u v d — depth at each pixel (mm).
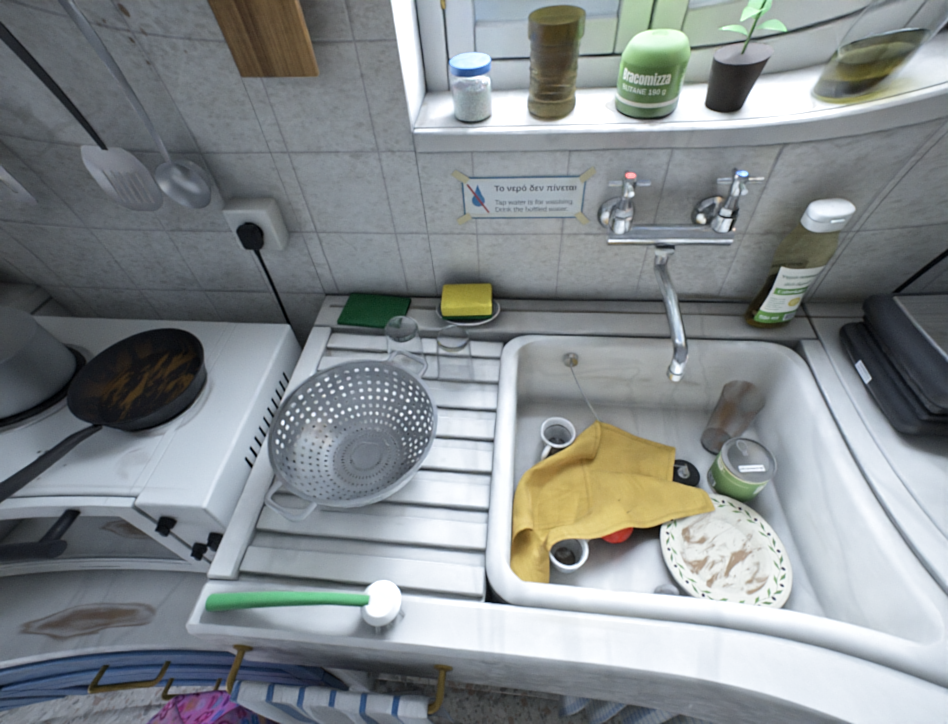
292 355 974
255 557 694
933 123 700
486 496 738
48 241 1008
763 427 924
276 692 646
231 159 822
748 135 700
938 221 794
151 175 800
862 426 752
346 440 791
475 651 595
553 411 1014
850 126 688
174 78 737
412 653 610
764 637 591
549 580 806
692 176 760
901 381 740
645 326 911
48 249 1024
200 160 829
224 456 777
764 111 706
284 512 620
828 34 747
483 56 716
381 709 627
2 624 991
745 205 787
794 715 559
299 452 742
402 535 705
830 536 731
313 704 637
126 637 942
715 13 731
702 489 864
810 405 785
